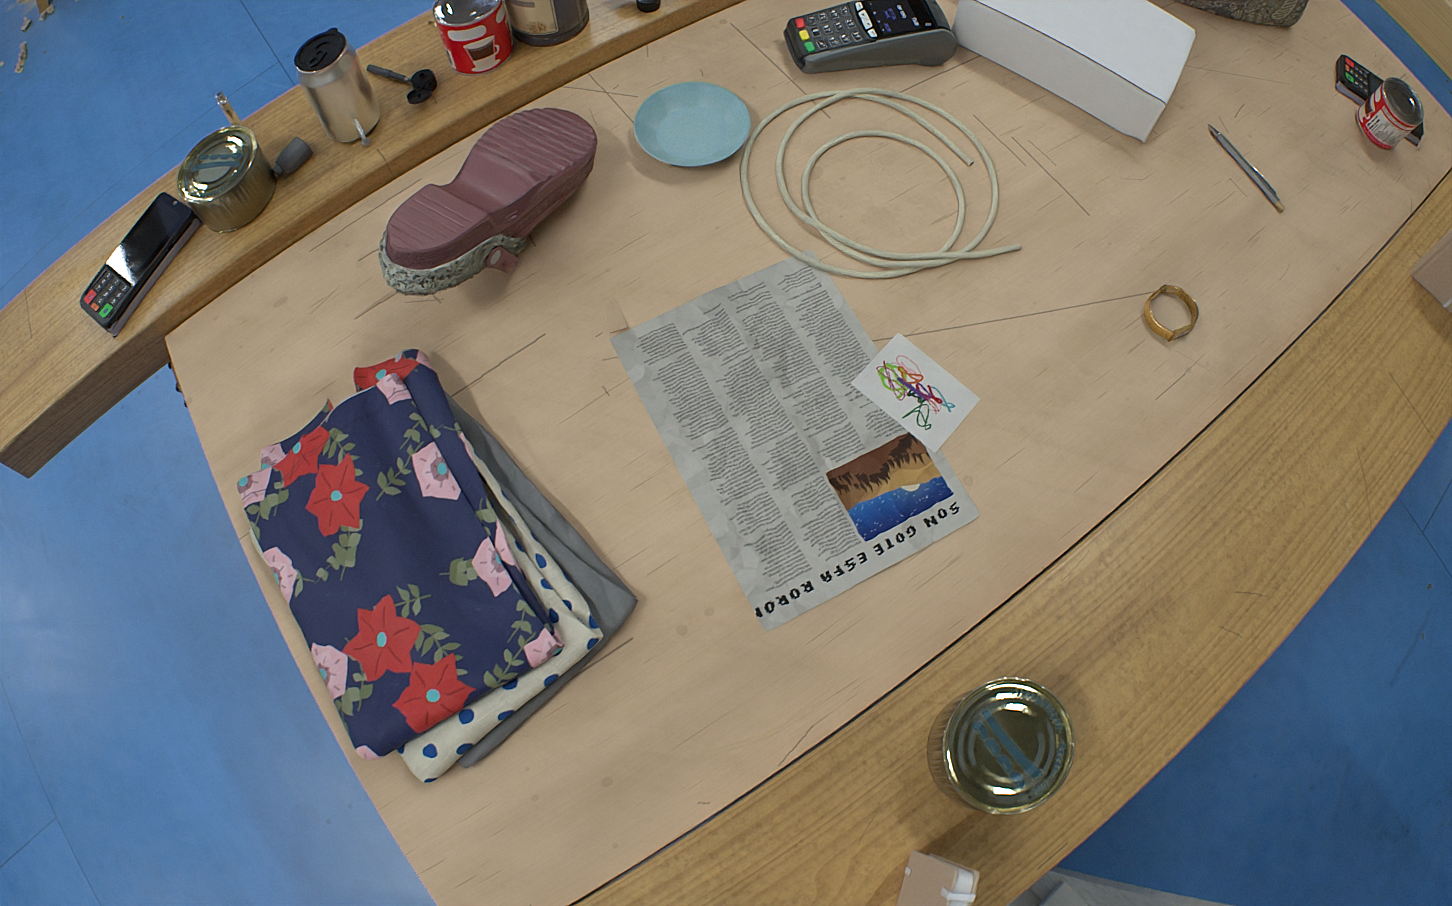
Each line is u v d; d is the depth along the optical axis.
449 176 0.872
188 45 1.809
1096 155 0.893
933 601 0.729
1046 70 0.895
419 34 0.910
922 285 0.830
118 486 1.407
